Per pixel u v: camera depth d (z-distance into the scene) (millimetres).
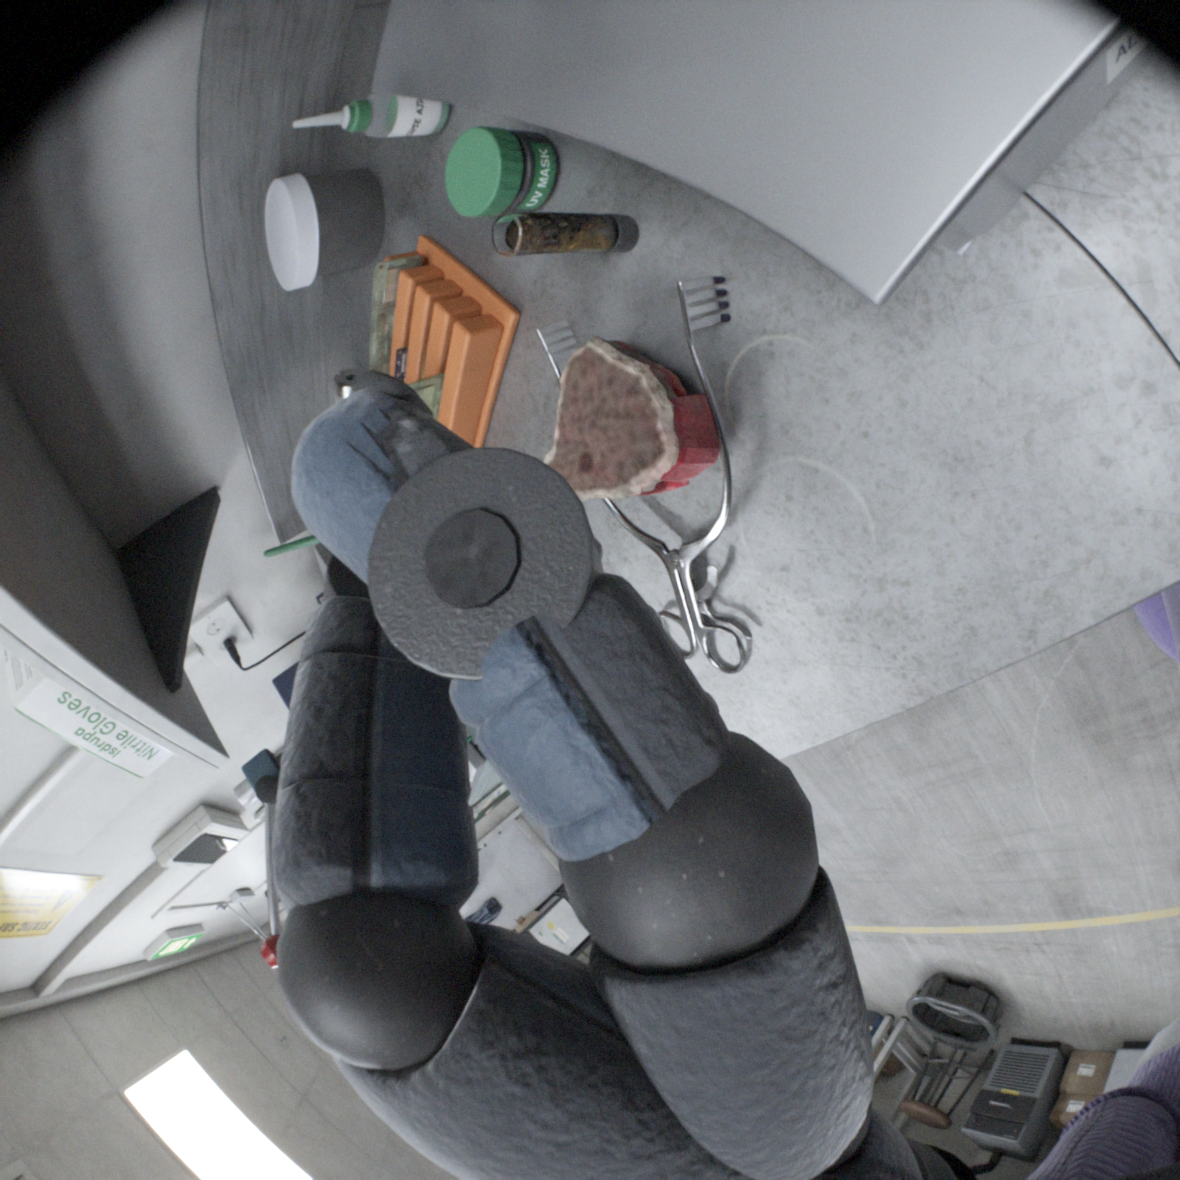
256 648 756
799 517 183
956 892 1376
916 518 149
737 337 150
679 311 156
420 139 146
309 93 118
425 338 225
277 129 132
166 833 900
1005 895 1216
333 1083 2137
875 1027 2218
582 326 189
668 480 182
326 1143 1547
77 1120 447
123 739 295
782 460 173
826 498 170
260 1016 2030
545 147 121
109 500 309
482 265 196
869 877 1677
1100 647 705
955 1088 1853
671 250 139
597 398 169
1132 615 621
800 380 146
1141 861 793
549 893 5240
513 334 216
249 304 265
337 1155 1527
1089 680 755
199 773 872
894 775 1327
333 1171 1384
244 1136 1102
